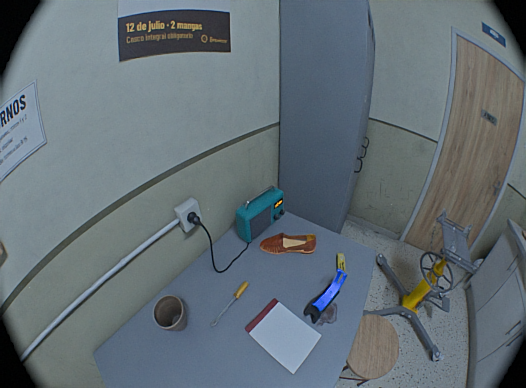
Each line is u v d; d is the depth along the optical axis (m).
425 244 1.443
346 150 0.814
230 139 0.710
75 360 0.207
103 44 0.204
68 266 0.253
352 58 0.590
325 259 0.712
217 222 0.792
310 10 0.565
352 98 0.681
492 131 0.565
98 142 0.294
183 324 0.451
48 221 0.195
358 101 0.671
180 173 0.555
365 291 0.571
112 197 0.366
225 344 0.448
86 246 0.308
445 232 0.717
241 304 0.566
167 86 0.411
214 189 0.718
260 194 0.768
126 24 0.224
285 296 0.590
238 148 0.768
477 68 0.462
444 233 0.713
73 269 0.268
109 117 0.300
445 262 0.698
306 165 0.996
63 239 0.240
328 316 0.515
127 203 0.412
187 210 0.572
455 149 0.929
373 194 1.674
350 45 0.564
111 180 0.353
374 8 0.836
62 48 0.112
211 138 0.624
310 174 1.006
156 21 0.286
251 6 0.513
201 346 0.434
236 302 0.571
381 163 1.490
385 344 0.570
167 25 0.318
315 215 1.112
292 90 0.836
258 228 0.778
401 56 0.933
